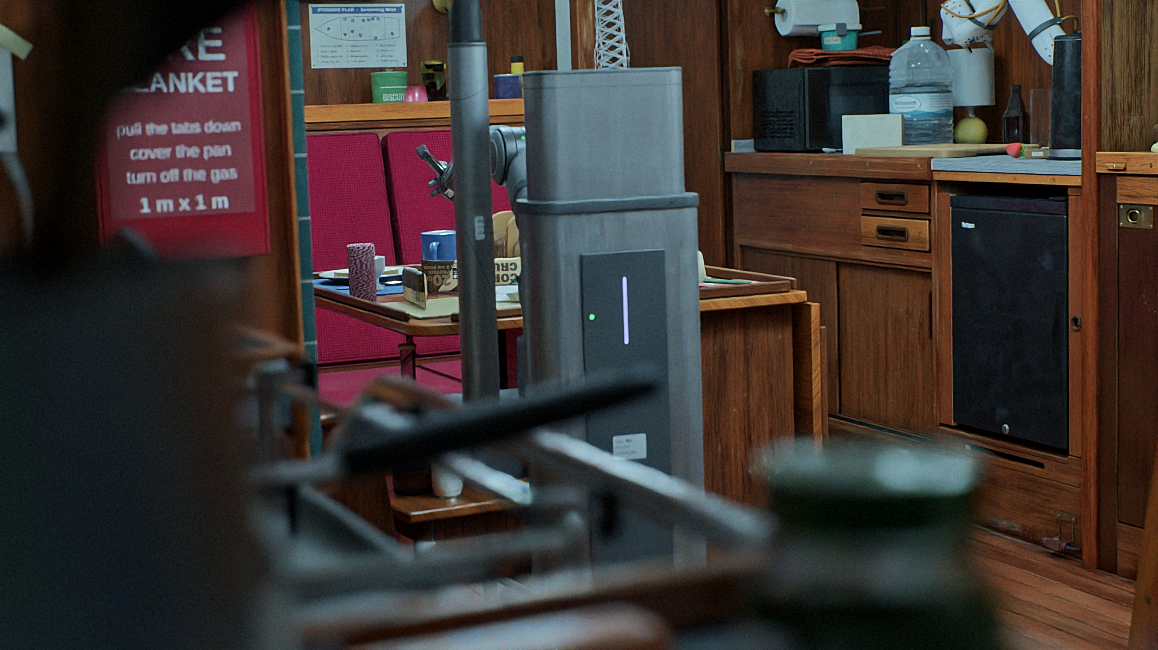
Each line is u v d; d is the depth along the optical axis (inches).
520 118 188.34
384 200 179.01
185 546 9.93
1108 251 153.53
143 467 9.63
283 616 16.14
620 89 93.01
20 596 9.15
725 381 120.17
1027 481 167.38
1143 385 150.93
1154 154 146.90
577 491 93.93
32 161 78.69
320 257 174.87
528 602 21.91
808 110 201.82
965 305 173.58
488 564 25.32
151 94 13.19
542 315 92.81
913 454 16.67
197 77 79.24
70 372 9.24
